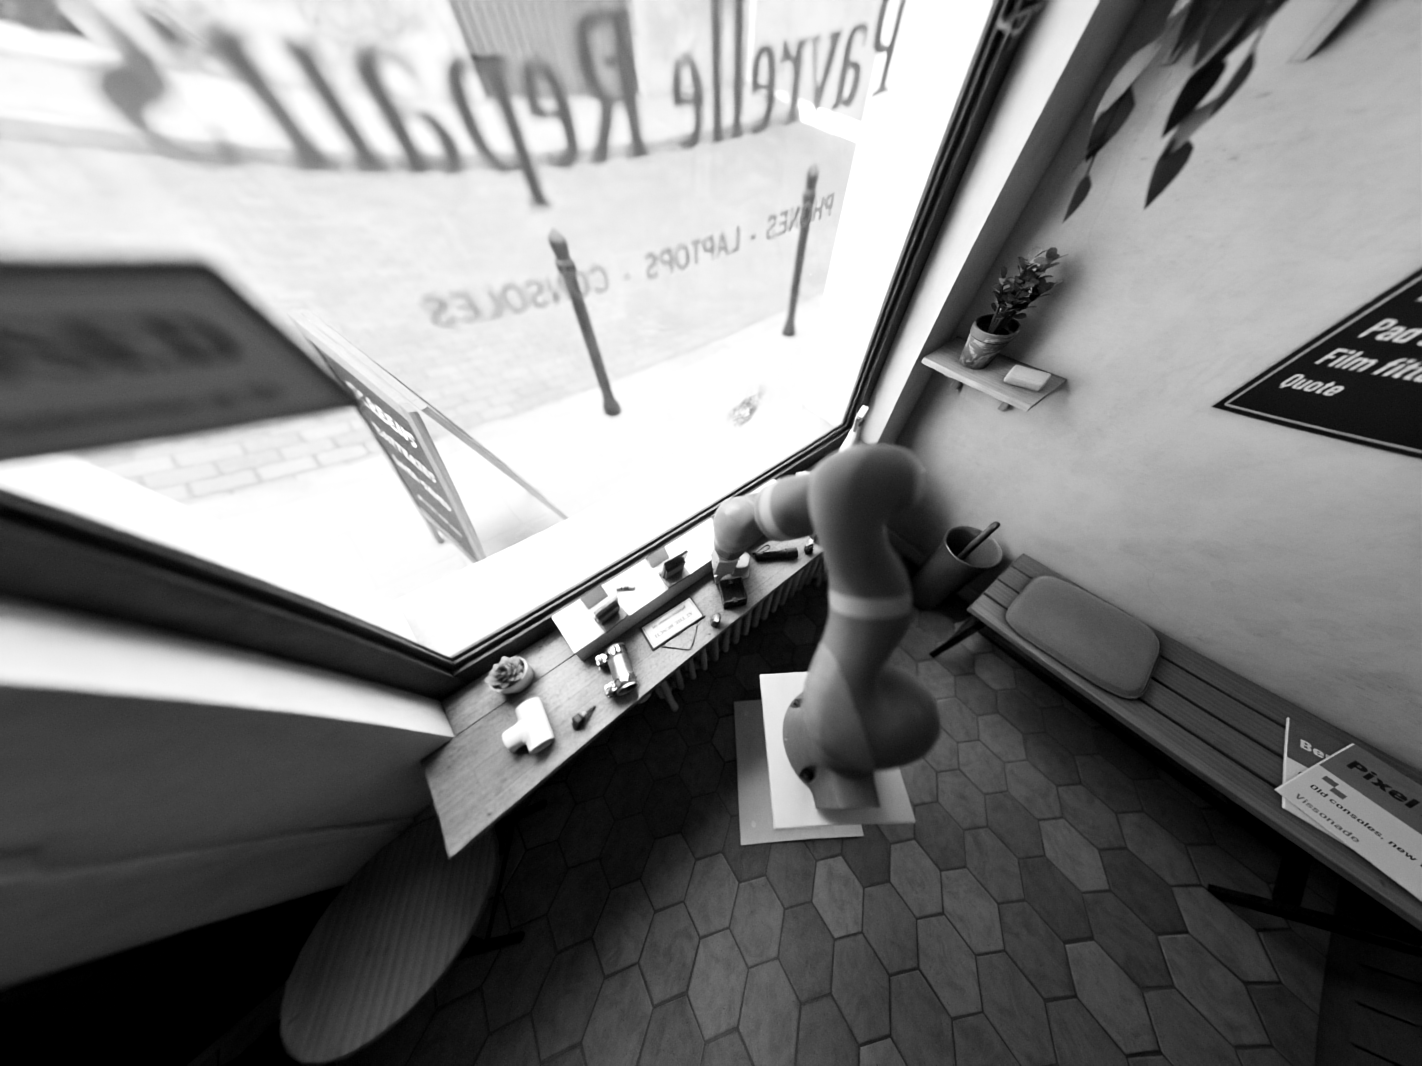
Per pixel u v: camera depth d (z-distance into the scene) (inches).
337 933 38.15
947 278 45.97
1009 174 39.66
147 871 27.80
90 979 30.99
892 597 23.82
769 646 70.23
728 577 49.20
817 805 36.03
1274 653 51.68
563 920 51.13
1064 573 61.52
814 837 55.31
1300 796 46.97
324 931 38.27
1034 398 47.17
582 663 42.32
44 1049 34.13
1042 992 51.03
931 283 47.29
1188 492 47.94
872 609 23.96
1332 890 59.21
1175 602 54.53
